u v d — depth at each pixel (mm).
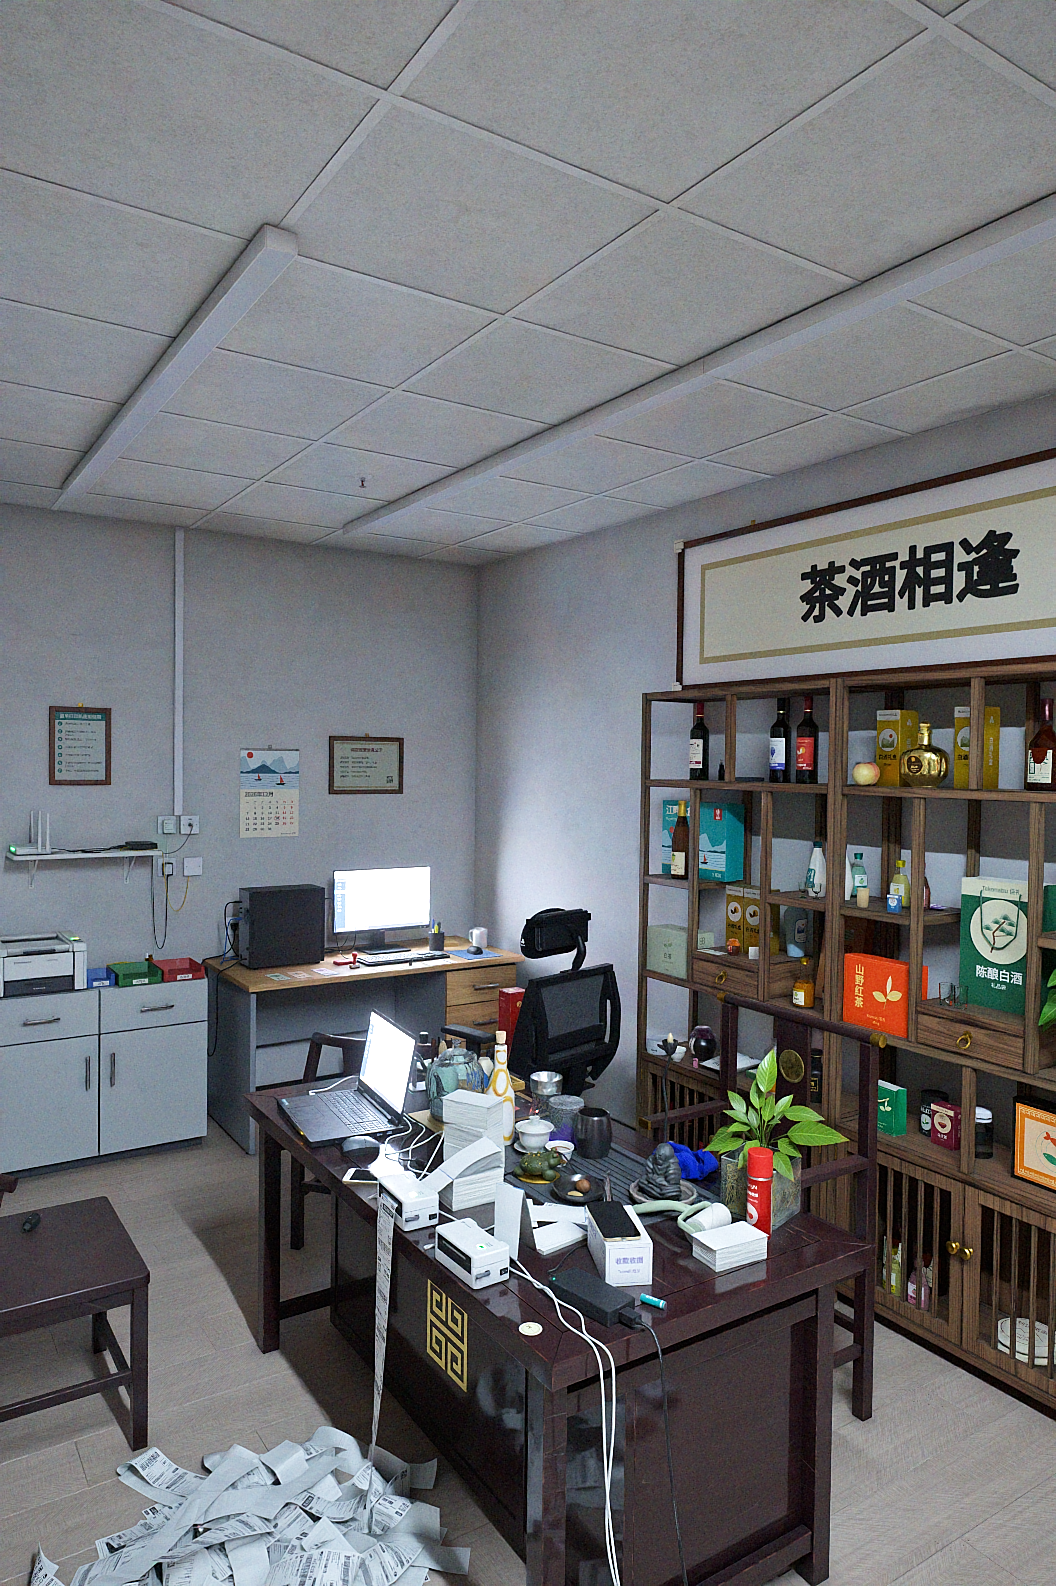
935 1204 2965
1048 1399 2678
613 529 4699
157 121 1757
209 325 2467
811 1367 2144
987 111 1703
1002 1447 2593
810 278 2294
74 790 4612
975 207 1995
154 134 1794
